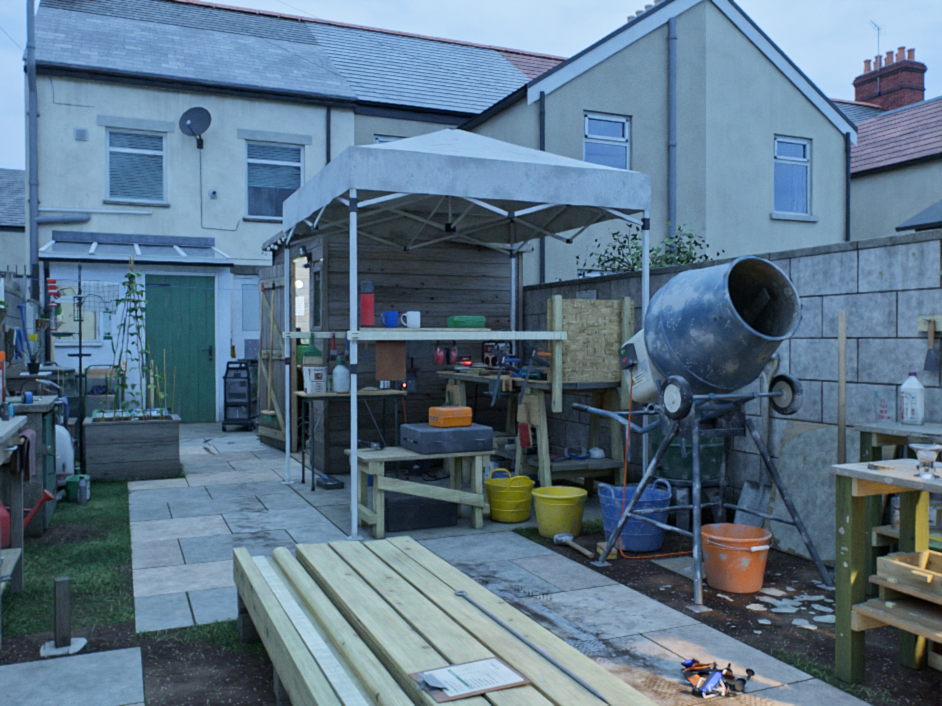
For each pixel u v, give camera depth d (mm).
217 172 13260
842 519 2669
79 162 12467
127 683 2663
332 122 13992
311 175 13860
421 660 2123
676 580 3802
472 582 2839
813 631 3129
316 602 2597
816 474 4232
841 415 3783
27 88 12183
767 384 4635
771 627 3174
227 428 10462
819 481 4202
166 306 11000
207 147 13195
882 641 3025
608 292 6192
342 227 6570
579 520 4626
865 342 4062
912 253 3817
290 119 13712
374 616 2460
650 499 4563
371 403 6901
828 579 3659
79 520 5098
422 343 6747
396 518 4770
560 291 6863
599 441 6321
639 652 2922
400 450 4888
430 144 5278
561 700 1907
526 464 5523
